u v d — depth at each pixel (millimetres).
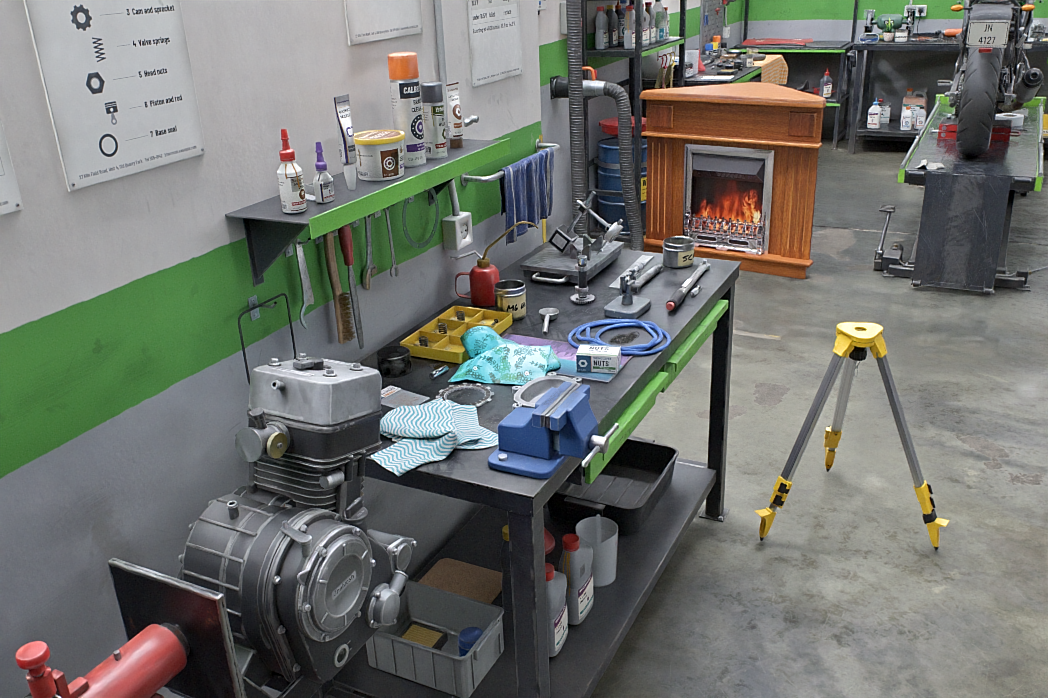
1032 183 4614
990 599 2652
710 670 2442
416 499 2573
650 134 5386
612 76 6080
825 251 5607
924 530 2969
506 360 2087
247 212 1783
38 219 1435
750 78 6656
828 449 3239
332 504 1439
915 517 3037
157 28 1575
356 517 1399
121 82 1527
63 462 1537
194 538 1375
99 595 1643
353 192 1896
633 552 2624
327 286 2090
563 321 2399
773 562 2851
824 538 2953
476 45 2504
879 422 3633
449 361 2190
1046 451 3381
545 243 3033
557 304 2515
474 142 2331
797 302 4851
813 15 8365
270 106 1848
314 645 1350
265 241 1836
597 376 2077
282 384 1391
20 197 1399
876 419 3656
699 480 2958
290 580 1297
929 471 3290
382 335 2311
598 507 2657
